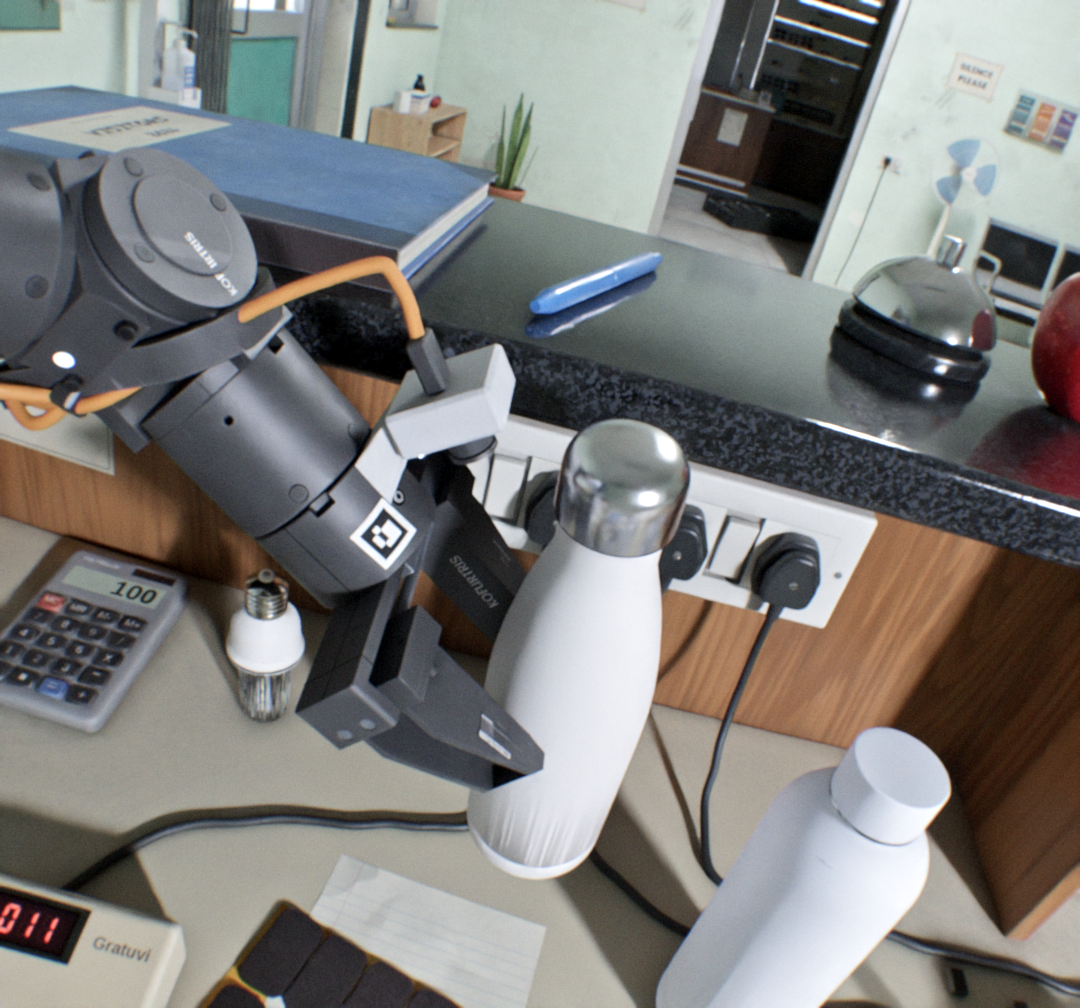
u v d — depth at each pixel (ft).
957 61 14.051
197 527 1.953
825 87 28.192
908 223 15.695
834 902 0.975
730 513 1.635
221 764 1.584
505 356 0.896
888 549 1.728
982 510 1.009
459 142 14.840
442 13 14.645
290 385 0.831
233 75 9.138
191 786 1.522
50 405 0.785
